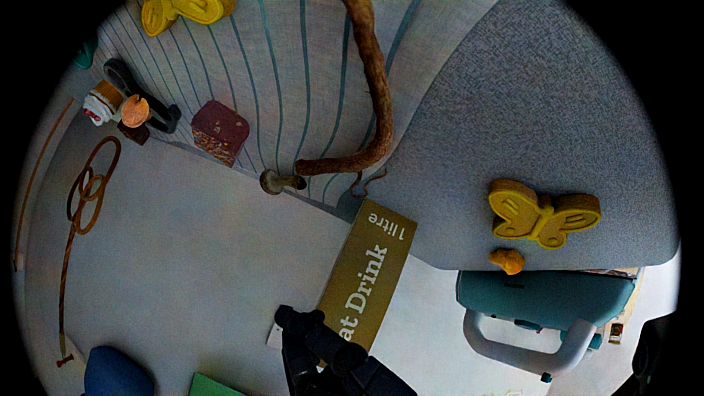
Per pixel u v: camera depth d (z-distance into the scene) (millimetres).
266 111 115
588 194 51
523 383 557
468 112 64
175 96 107
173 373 281
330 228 393
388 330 405
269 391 333
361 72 67
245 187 357
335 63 66
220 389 247
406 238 197
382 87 56
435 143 93
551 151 52
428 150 101
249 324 339
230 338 327
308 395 64
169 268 305
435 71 53
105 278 248
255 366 333
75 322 185
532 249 130
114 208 264
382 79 54
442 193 134
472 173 99
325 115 105
